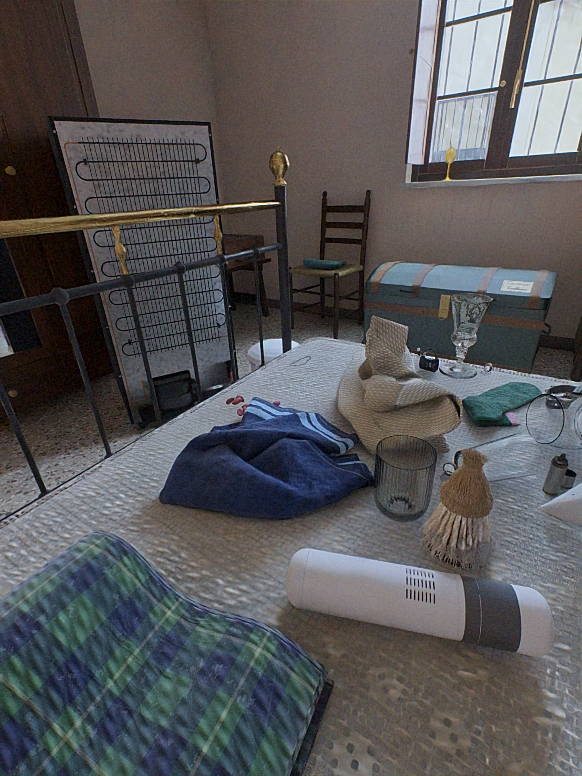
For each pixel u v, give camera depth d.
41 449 1.685
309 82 2.608
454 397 0.651
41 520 0.561
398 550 0.493
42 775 0.288
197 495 0.557
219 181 3.239
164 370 1.708
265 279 3.457
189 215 0.880
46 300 0.674
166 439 0.734
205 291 1.634
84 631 0.359
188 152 1.430
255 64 2.756
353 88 2.480
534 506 0.560
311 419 0.744
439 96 2.346
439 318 2.072
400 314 2.209
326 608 0.397
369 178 2.641
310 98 2.644
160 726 0.306
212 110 3.025
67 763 0.294
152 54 2.543
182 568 0.481
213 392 2.012
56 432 1.801
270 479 0.540
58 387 1.903
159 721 0.310
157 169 1.405
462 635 0.368
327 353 1.098
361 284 2.841
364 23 2.314
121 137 1.320
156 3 2.493
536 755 0.316
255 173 3.094
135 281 0.808
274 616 0.431
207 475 0.574
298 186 2.940
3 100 1.491
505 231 2.340
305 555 0.419
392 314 2.235
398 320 2.230
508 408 0.762
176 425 0.791
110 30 2.307
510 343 1.957
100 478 0.650
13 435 1.793
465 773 0.313
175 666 0.352
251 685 0.324
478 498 0.436
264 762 0.288
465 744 0.323
